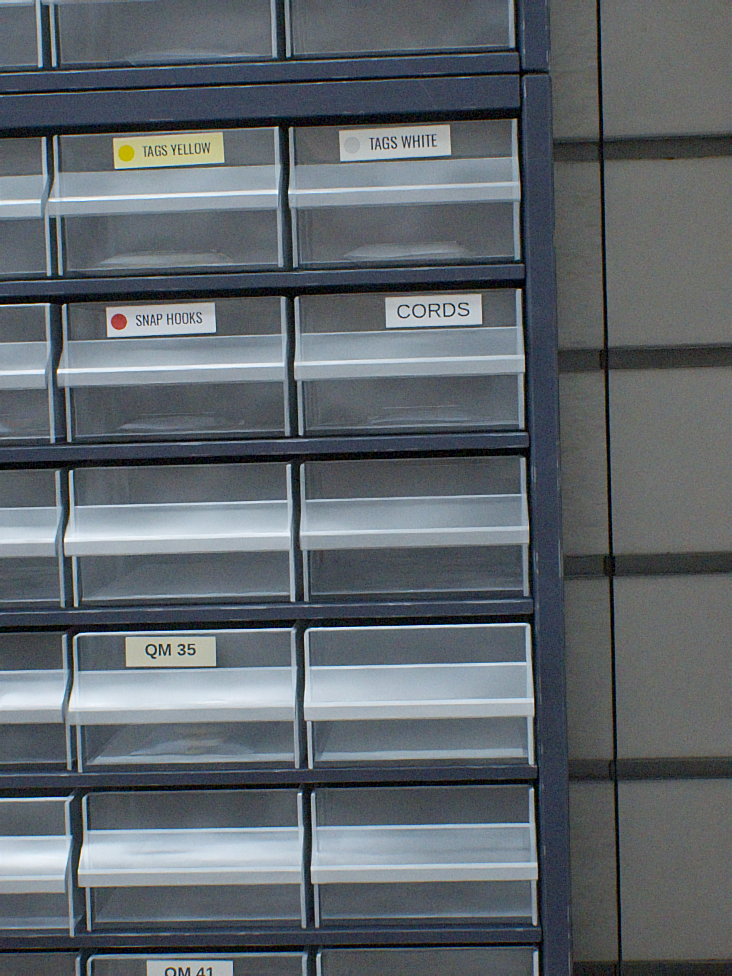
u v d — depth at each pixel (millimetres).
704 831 865
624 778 866
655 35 843
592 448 856
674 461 854
